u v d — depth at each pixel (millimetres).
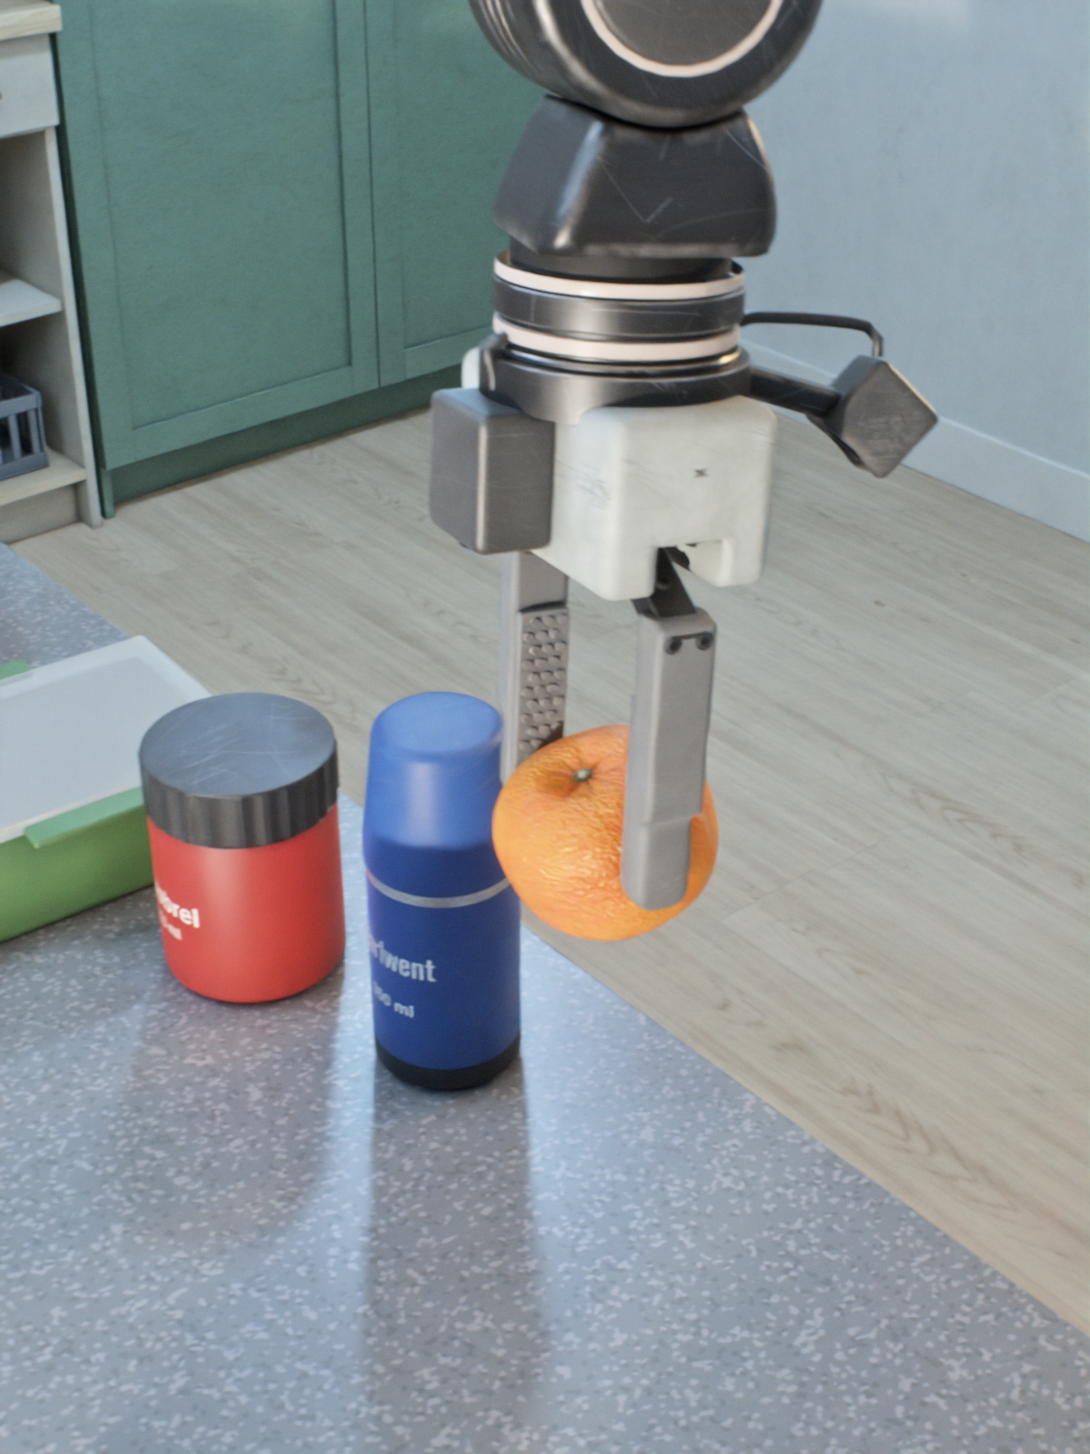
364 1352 782
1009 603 3267
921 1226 841
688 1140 886
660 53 435
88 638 1277
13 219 3313
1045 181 3283
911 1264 822
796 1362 778
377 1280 814
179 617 3215
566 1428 751
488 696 3005
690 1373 773
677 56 436
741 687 3030
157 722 949
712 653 494
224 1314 798
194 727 945
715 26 435
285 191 3471
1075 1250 2047
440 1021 887
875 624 3203
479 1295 808
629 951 2475
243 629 3181
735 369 484
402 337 3773
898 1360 779
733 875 2614
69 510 3499
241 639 3153
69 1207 848
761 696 3008
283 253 3523
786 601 3269
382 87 3504
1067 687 3034
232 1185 860
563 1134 889
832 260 3716
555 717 574
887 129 3504
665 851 514
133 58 3172
